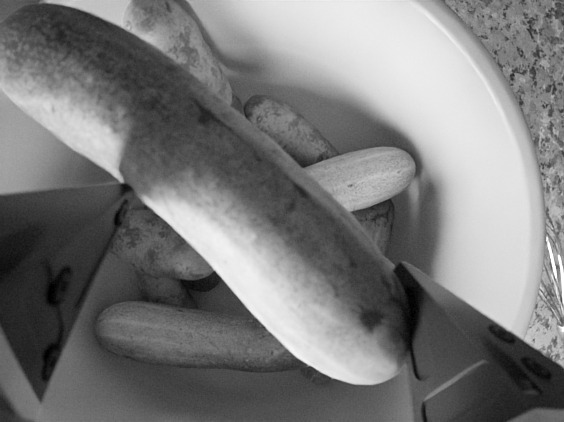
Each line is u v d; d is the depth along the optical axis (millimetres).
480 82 172
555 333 342
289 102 292
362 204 244
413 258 281
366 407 234
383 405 227
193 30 185
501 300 192
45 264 54
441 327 89
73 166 236
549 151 324
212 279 272
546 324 340
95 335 245
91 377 219
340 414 240
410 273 110
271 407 265
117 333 223
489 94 172
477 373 74
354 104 272
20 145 184
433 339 91
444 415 79
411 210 282
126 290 291
